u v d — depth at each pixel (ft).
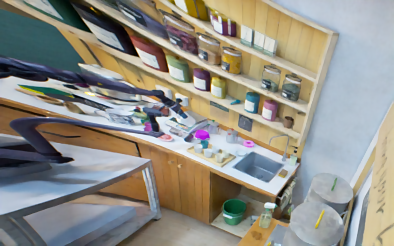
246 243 4.997
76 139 6.178
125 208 6.490
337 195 3.958
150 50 6.018
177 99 6.889
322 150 7.229
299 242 3.067
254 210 8.539
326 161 7.427
